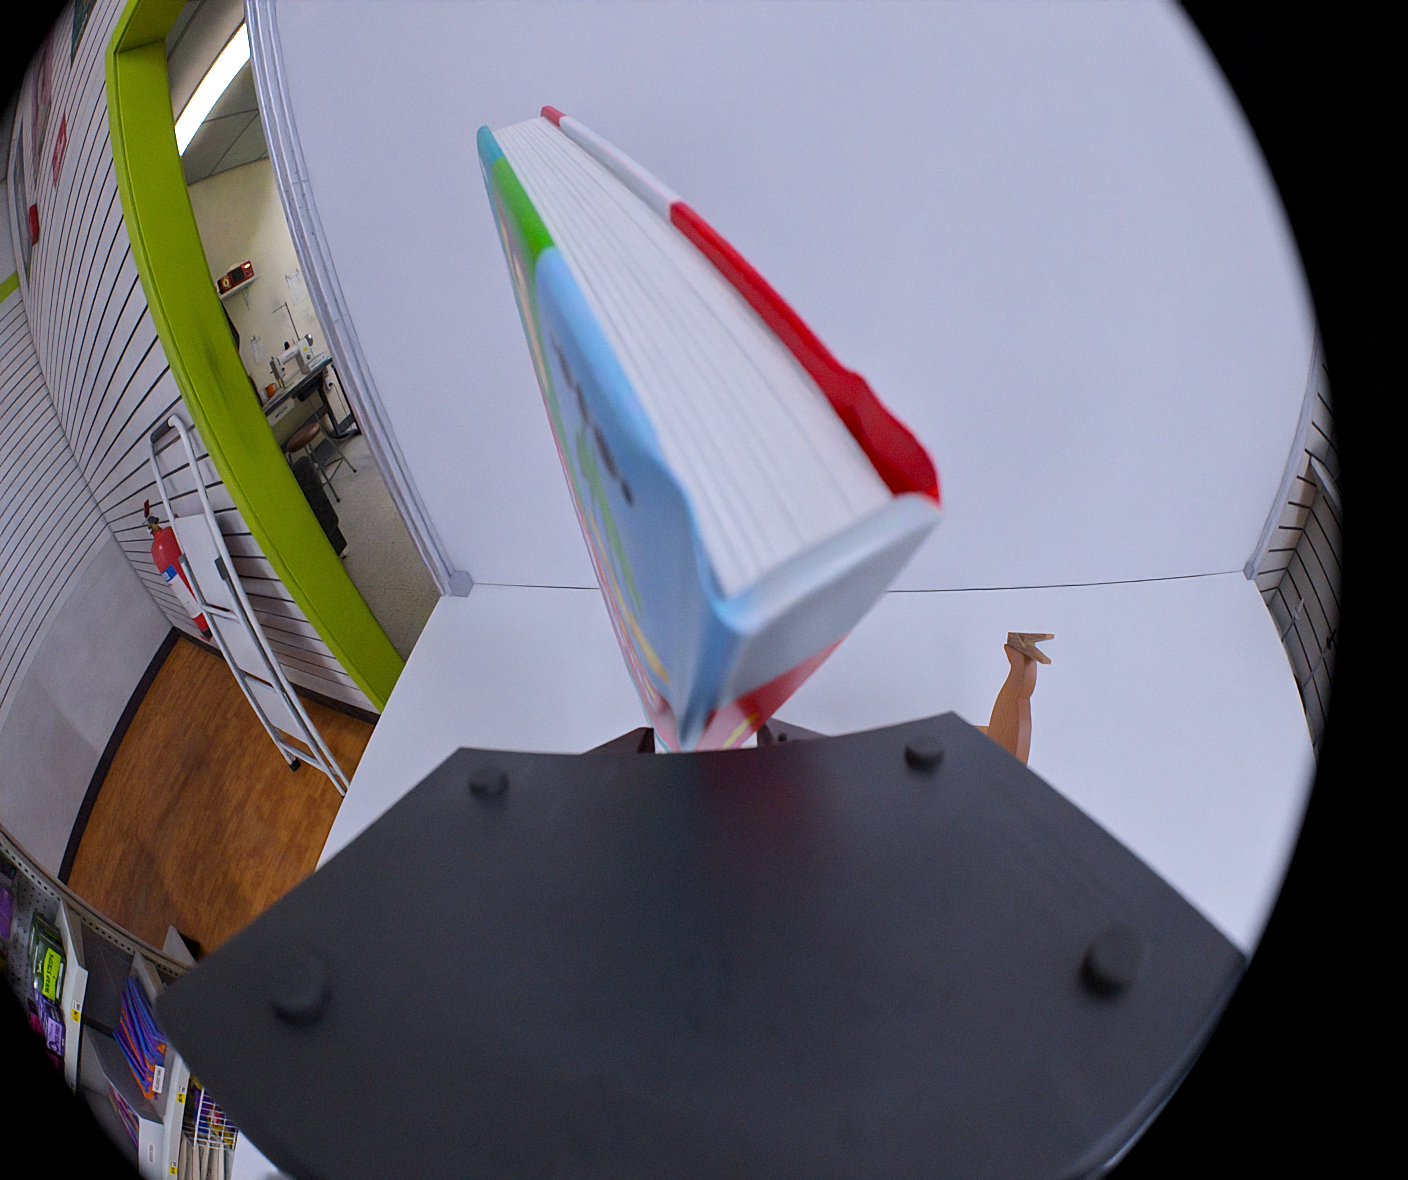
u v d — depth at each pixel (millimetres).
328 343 435
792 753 57
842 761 52
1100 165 149
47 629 946
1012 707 269
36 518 881
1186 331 164
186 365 589
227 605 925
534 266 56
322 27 221
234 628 972
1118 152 126
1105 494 333
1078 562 401
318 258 377
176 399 676
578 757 65
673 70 254
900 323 332
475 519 602
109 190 306
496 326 426
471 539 629
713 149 289
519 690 534
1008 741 264
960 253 274
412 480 580
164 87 280
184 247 513
